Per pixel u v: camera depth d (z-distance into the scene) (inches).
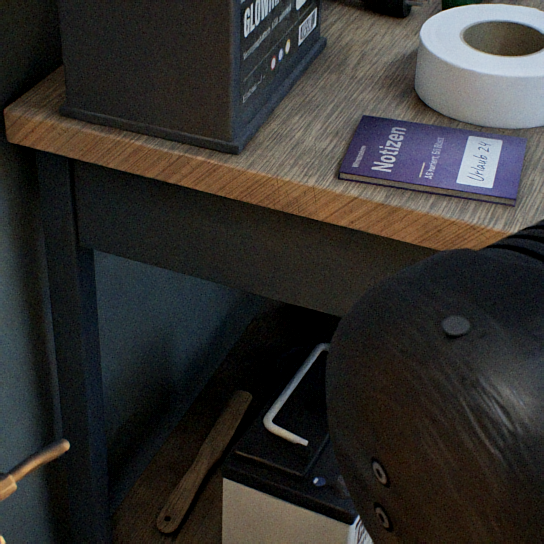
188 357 68.64
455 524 10.07
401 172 39.69
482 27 45.47
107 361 58.24
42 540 56.62
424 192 39.26
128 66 40.63
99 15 39.94
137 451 64.96
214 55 39.17
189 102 40.53
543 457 9.49
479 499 9.73
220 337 72.99
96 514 55.19
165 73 40.24
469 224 37.95
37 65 45.48
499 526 9.68
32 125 42.93
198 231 43.75
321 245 41.86
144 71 40.51
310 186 39.58
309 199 39.87
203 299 68.52
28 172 46.79
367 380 10.70
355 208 39.33
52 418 54.23
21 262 48.03
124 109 41.68
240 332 76.39
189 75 39.94
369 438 11.16
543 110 42.76
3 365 48.82
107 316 56.91
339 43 48.46
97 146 42.27
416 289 10.68
